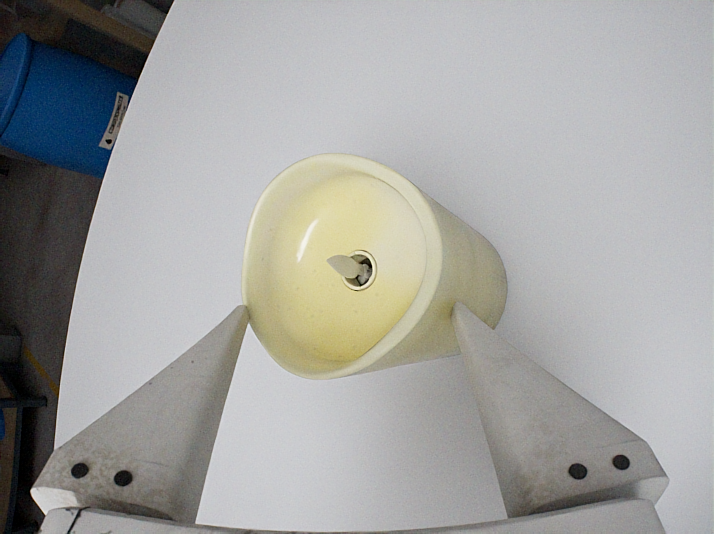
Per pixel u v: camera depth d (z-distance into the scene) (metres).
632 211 0.212
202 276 0.359
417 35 0.287
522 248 0.241
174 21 0.441
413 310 0.140
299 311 0.183
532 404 0.108
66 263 2.233
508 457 0.097
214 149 0.370
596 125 0.225
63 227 2.306
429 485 0.249
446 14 0.278
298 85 0.333
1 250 2.944
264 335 0.165
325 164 0.161
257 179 0.341
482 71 0.262
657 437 0.190
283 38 0.349
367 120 0.299
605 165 0.221
